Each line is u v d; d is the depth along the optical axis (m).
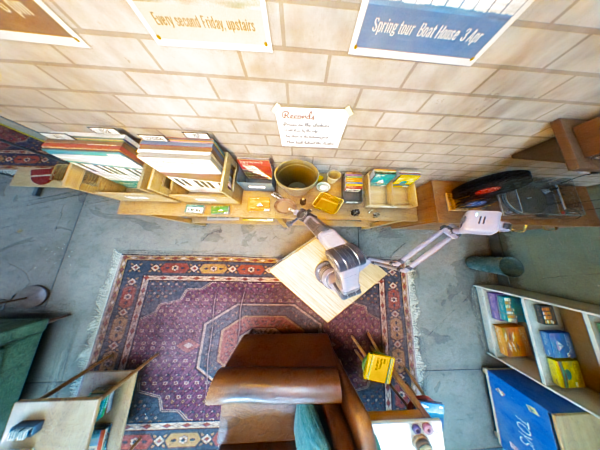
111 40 0.355
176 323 1.377
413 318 1.503
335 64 0.396
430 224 1.118
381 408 1.328
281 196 0.946
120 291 1.406
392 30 0.329
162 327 1.364
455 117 0.553
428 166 0.897
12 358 1.073
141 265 1.464
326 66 0.400
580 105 0.498
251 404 0.958
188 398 1.267
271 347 1.109
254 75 0.425
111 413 1.095
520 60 0.381
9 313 1.324
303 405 0.870
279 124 0.597
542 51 0.363
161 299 1.412
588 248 1.139
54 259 1.435
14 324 1.115
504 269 1.481
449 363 1.439
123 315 1.367
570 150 0.518
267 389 0.803
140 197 0.801
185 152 0.616
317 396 0.792
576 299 1.180
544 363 1.156
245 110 0.538
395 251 1.642
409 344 1.451
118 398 1.116
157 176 0.700
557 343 1.147
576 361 1.127
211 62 0.396
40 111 0.556
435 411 1.076
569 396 1.046
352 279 0.412
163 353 1.323
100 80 0.445
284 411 0.956
